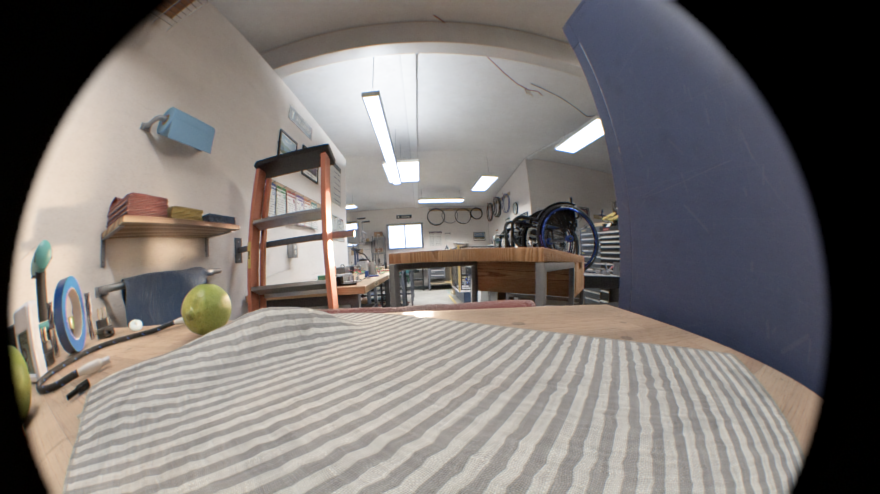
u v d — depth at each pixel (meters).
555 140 3.487
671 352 0.125
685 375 0.092
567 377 0.118
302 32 0.904
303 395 0.114
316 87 1.817
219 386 0.116
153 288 0.532
